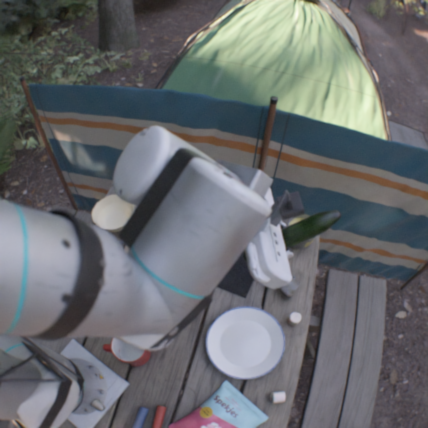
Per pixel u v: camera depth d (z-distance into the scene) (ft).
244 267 2.983
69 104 3.826
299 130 3.350
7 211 0.618
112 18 9.282
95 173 4.958
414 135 8.148
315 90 5.128
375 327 3.534
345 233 4.589
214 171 0.974
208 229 0.977
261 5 4.839
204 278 1.033
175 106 3.541
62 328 0.702
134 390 2.314
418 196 3.539
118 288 0.809
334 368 3.264
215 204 0.964
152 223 1.063
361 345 3.409
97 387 2.162
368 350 3.363
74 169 5.033
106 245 0.830
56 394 1.099
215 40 5.075
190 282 1.020
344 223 4.364
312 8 4.751
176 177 1.070
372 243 4.549
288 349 2.543
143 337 1.058
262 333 2.623
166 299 1.023
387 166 3.374
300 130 3.345
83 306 0.716
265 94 5.376
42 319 0.641
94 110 3.833
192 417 2.116
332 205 4.181
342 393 3.070
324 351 3.396
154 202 1.096
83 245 0.732
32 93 3.761
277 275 1.560
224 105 3.379
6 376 0.867
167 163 1.106
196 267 1.005
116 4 8.844
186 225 0.985
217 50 5.127
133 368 2.428
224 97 5.531
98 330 0.812
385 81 10.016
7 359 0.953
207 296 1.116
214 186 0.962
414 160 3.191
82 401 1.881
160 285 1.013
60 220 0.767
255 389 2.343
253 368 2.434
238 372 2.403
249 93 5.435
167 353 2.520
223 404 2.169
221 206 0.964
